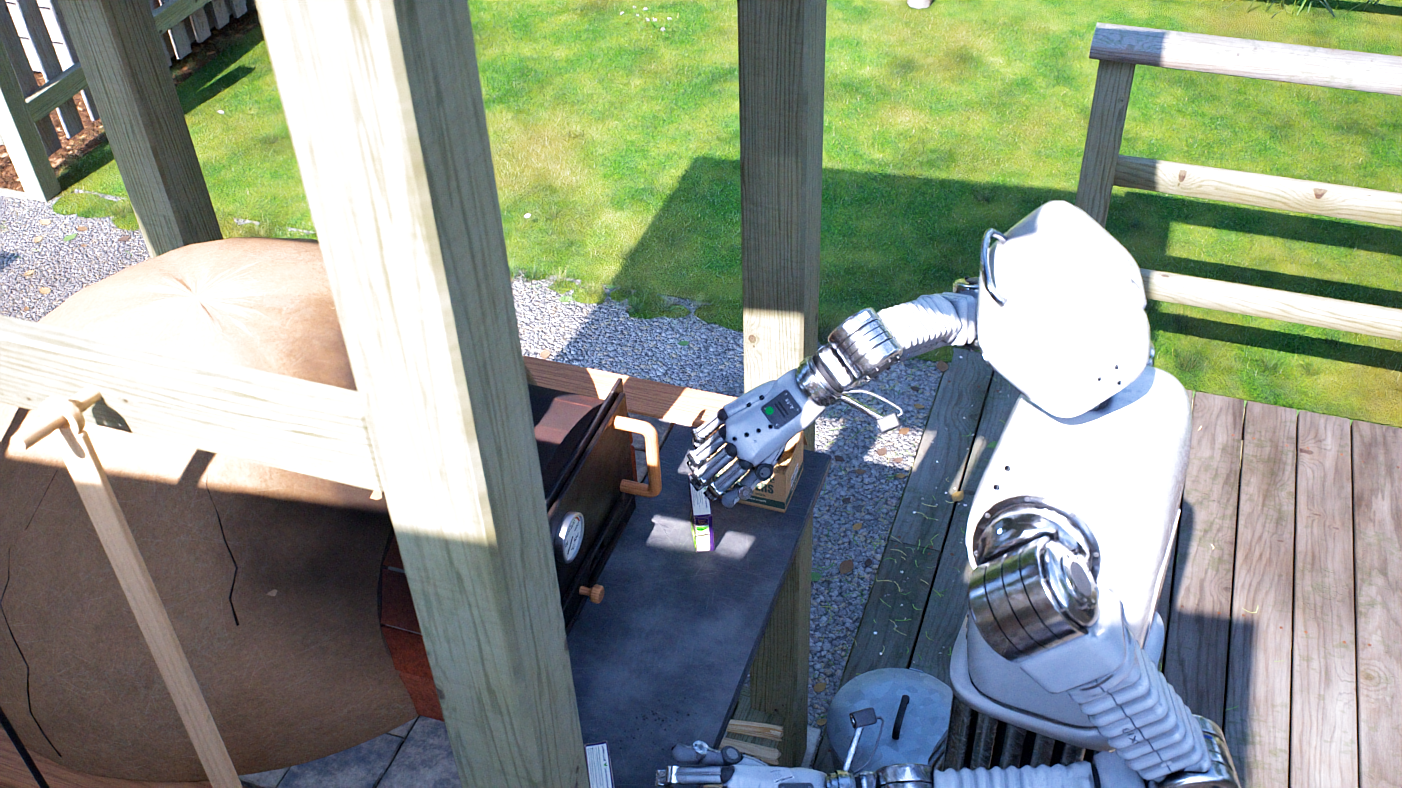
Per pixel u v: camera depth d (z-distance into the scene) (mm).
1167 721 1303
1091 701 1289
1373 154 4346
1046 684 1267
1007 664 1436
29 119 4231
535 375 2204
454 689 1157
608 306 3847
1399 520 3123
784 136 1715
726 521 1934
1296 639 2869
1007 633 1224
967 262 3955
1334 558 3040
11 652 1588
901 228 4101
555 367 2219
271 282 1724
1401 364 3544
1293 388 3484
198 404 1026
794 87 1666
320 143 812
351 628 1595
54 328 1061
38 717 1608
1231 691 2772
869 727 2409
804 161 1732
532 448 1046
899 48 5014
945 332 1707
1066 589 1204
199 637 1540
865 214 4166
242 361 1616
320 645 1581
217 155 4559
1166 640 3001
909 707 2439
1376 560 3031
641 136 4573
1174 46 2883
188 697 1247
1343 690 2766
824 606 2975
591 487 1757
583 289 3909
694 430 1666
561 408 1735
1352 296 3775
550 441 1665
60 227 4250
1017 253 1247
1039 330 1175
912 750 2372
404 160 799
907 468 3304
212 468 1556
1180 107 4615
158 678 1551
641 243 4080
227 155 4557
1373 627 2887
